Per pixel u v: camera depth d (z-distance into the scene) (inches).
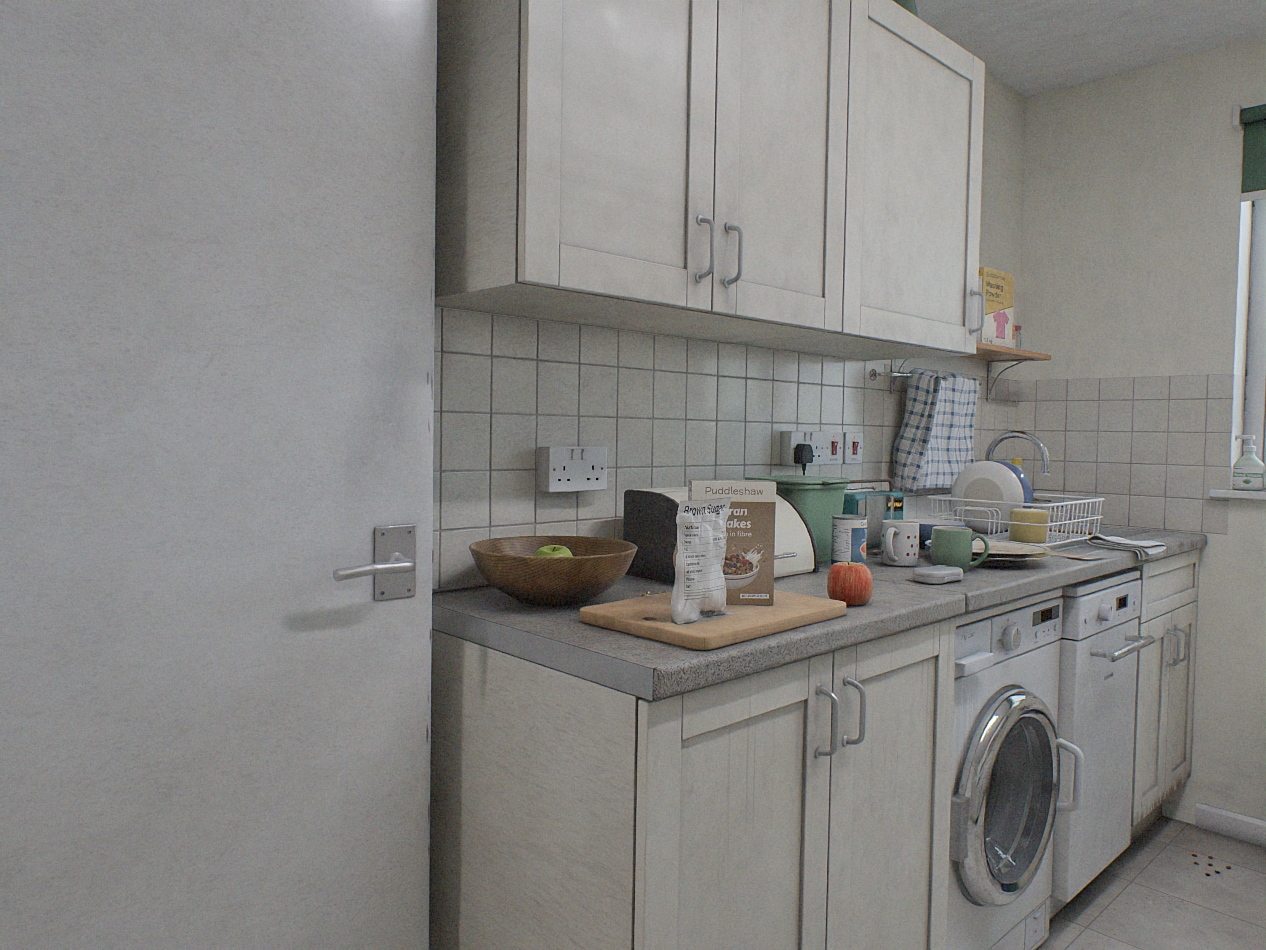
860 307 71.91
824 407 90.81
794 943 51.44
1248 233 106.49
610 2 52.41
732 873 47.22
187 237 41.76
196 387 42.28
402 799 50.80
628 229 54.11
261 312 44.26
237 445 43.70
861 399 95.58
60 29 37.95
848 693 53.93
